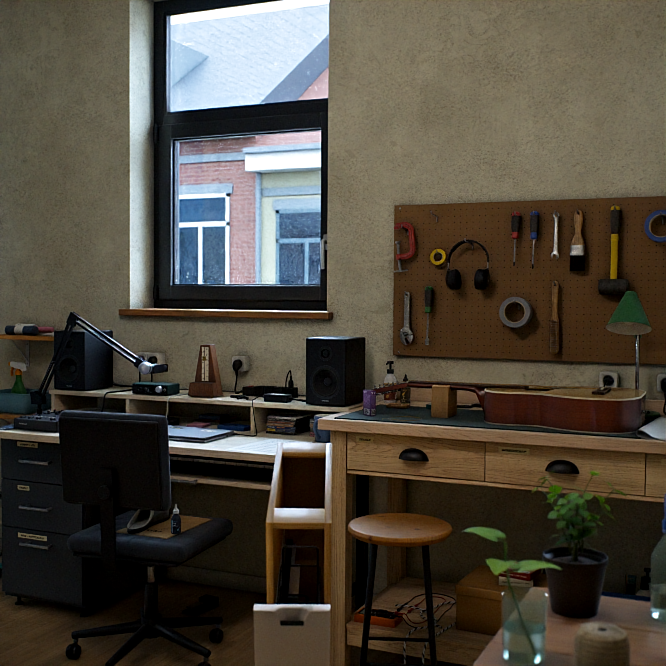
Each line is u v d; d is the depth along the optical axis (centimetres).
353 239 382.2
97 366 409.3
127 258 428.6
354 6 378.6
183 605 388.2
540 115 349.5
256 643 180.4
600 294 340.4
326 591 216.6
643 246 333.7
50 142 444.6
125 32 424.9
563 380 349.3
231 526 342.6
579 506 157.3
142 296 437.5
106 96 430.4
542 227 348.2
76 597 368.8
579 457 284.9
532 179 351.5
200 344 414.1
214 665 325.7
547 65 347.8
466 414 326.6
